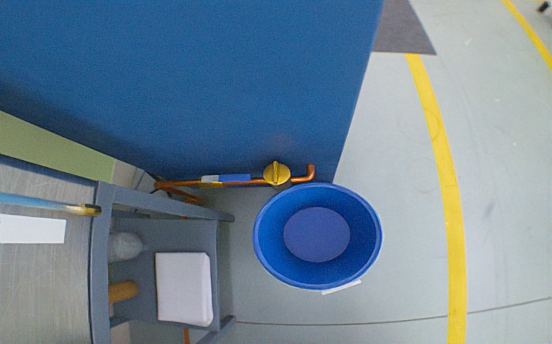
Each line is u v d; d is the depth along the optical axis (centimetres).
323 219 77.7
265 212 55.1
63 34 11.8
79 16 10.7
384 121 85.5
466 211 75.1
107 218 26.9
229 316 70.5
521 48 92.6
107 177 72.9
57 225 19.5
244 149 39.6
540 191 74.2
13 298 13.7
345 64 18.5
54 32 11.4
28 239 16.1
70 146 57.0
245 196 81.9
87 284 22.2
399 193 78.5
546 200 73.1
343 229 76.5
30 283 15.6
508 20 98.8
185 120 28.0
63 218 20.3
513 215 73.0
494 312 65.0
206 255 61.8
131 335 71.2
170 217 81.9
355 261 57.4
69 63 14.8
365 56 17.3
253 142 36.6
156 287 60.8
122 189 30.1
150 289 60.8
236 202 81.6
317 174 57.7
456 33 96.5
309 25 14.1
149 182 86.0
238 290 74.0
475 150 80.3
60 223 19.9
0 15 8.9
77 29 11.7
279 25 14.1
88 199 24.0
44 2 9.0
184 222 65.2
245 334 69.9
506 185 76.0
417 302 68.9
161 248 63.7
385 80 90.3
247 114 27.5
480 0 104.3
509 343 61.2
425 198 77.4
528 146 79.1
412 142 82.7
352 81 21.0
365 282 72.1
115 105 22.6
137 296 60.4
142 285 61.2
